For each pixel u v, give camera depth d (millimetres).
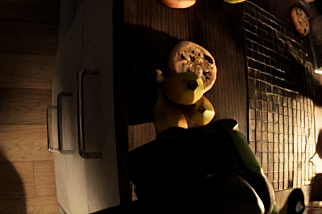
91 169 497
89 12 534
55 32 1144
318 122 617
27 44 1063
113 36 365
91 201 507
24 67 1046
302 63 606
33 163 1018
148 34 360
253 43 495
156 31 369
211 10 441
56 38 1144
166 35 378
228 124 94
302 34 594
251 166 64
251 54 486
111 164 399
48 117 833
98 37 466
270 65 486
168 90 301
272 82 513
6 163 952
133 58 342
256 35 506
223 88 428
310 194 557
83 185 558
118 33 349
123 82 331
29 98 1046
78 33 613
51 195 1039
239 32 475
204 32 422
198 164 109
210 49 424
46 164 1050
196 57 383
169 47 378
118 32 349
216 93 417
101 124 439
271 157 480
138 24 353
